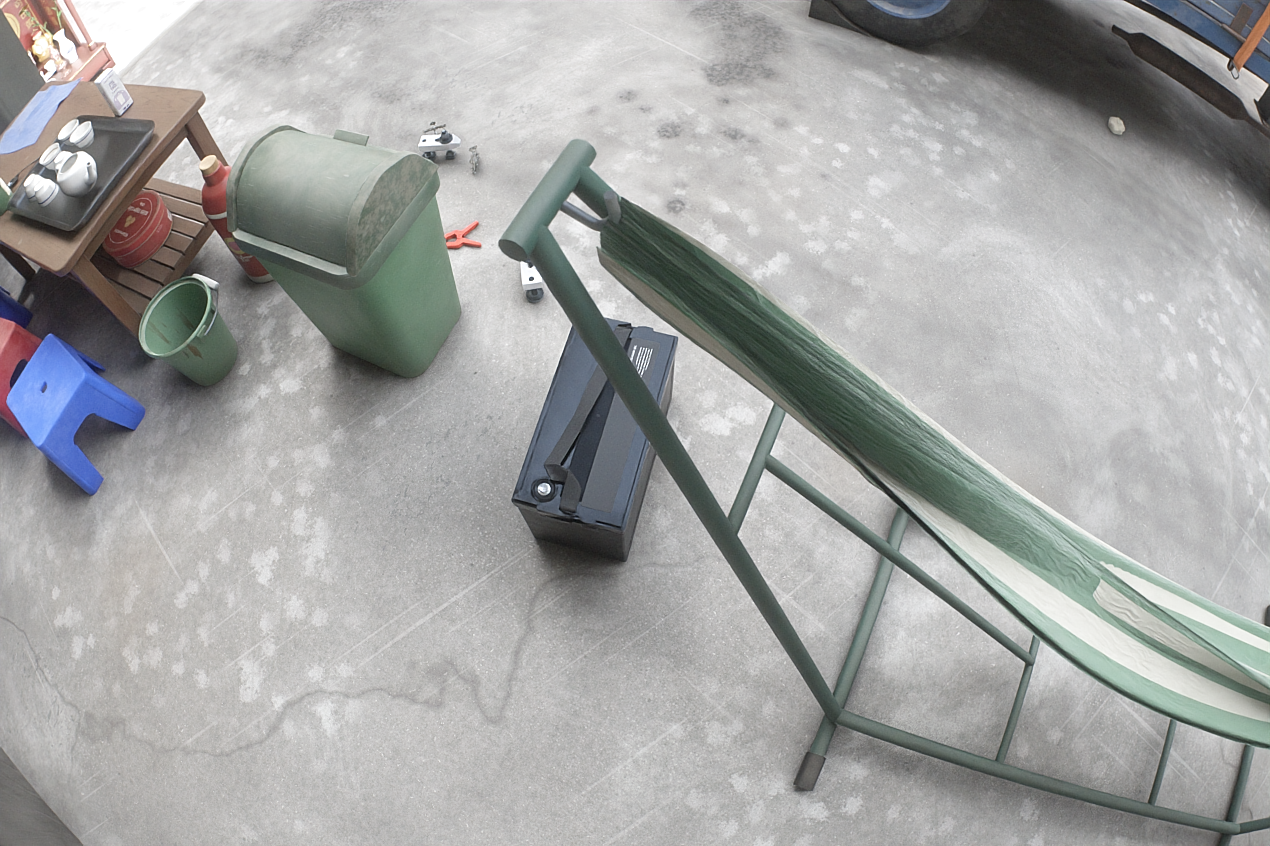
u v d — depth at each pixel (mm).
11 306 1359
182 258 1343
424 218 1085
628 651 1142
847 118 1641
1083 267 1470
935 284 1434
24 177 1110
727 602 1174
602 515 1015
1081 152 1645
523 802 1039
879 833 1007
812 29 1808
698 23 1805
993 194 1552
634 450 1054
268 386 1340
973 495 678
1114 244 1507
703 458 1277
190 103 1140
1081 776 1019
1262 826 832
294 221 955
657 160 1567
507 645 1144
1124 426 1301
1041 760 1039
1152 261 1492
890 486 678
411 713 1094
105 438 1294
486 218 1500
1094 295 1437
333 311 1149
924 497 693
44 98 1238
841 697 1078
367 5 1912
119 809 971
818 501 843
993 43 1842
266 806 1010
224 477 1260
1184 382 1347
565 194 547
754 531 1223
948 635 1142
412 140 1613
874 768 1054
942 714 1086
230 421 1309
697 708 1103
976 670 1114
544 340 1374
